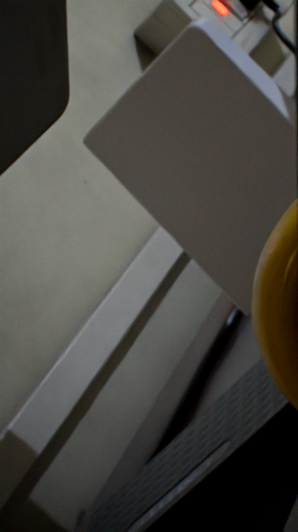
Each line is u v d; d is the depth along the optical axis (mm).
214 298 782
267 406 365
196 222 570
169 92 548
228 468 356
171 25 899
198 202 565
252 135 539
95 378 665
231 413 394
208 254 575
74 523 590
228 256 571
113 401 663
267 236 557
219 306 700
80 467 616
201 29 529
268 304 155
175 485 379
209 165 555
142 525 371
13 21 85
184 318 749
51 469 602
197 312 762
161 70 545
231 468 356
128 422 660
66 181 754
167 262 748
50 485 595
